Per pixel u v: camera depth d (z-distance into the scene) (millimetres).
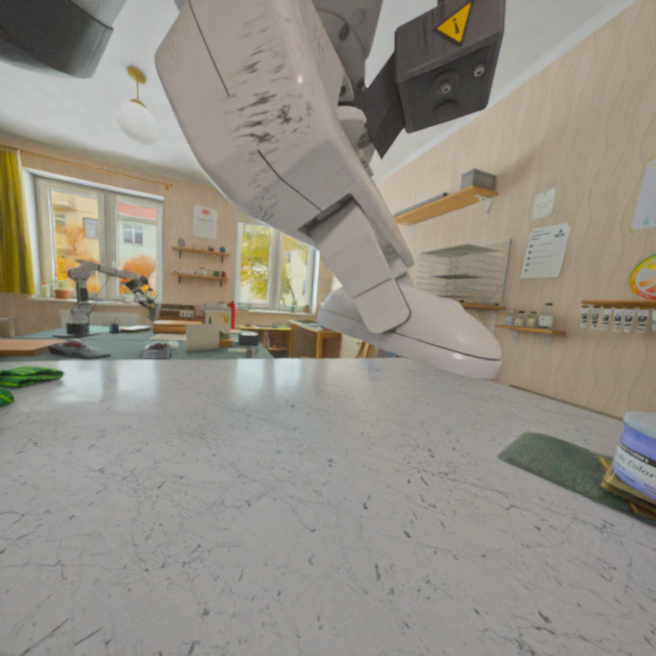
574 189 1521
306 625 168
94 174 3358
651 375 1249
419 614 179
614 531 268
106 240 3634
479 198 1946
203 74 75
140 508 246
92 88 2236
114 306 3590
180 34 81
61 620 167
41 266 3442
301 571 199
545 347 1612
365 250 105
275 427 421
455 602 189
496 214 1922
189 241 3810
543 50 1651
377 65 1778
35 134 3027
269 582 190
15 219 3040
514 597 196
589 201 1461
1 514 237
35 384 526
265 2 66
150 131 2035
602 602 202
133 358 1257
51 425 380
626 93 1376
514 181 1816
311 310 4778
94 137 2930
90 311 1734
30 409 424
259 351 1653
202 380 621
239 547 215
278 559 207
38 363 660
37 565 197
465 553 225
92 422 394
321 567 203
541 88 1706
